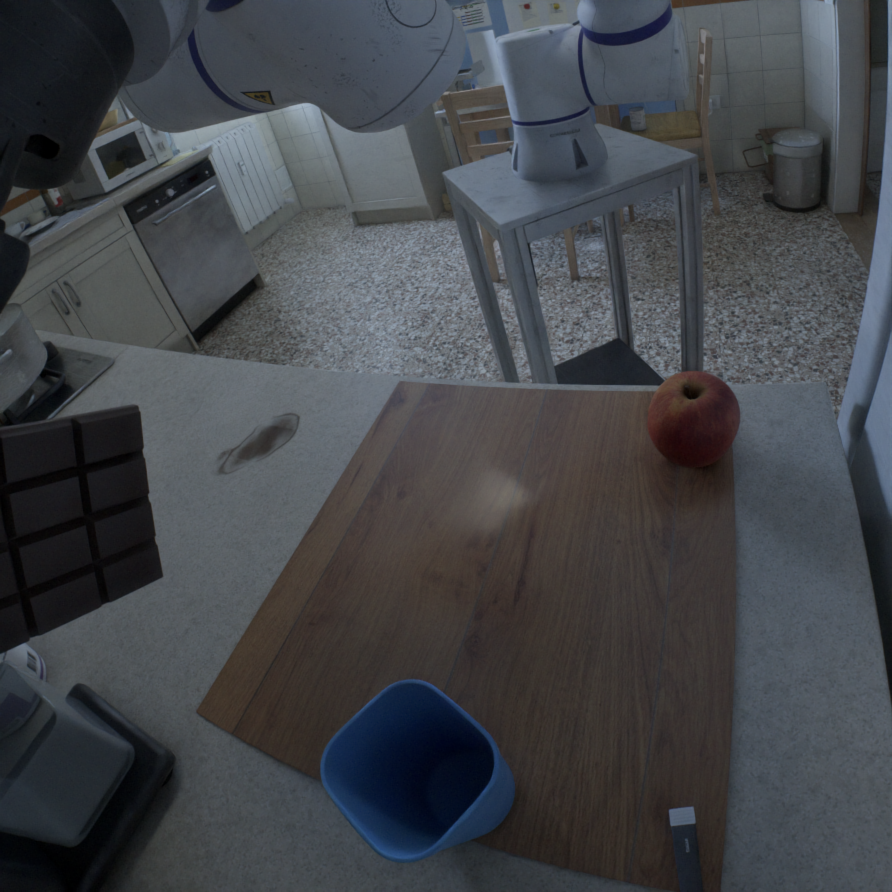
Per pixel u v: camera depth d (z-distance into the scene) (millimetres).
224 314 2668
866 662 195
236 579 331
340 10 220
